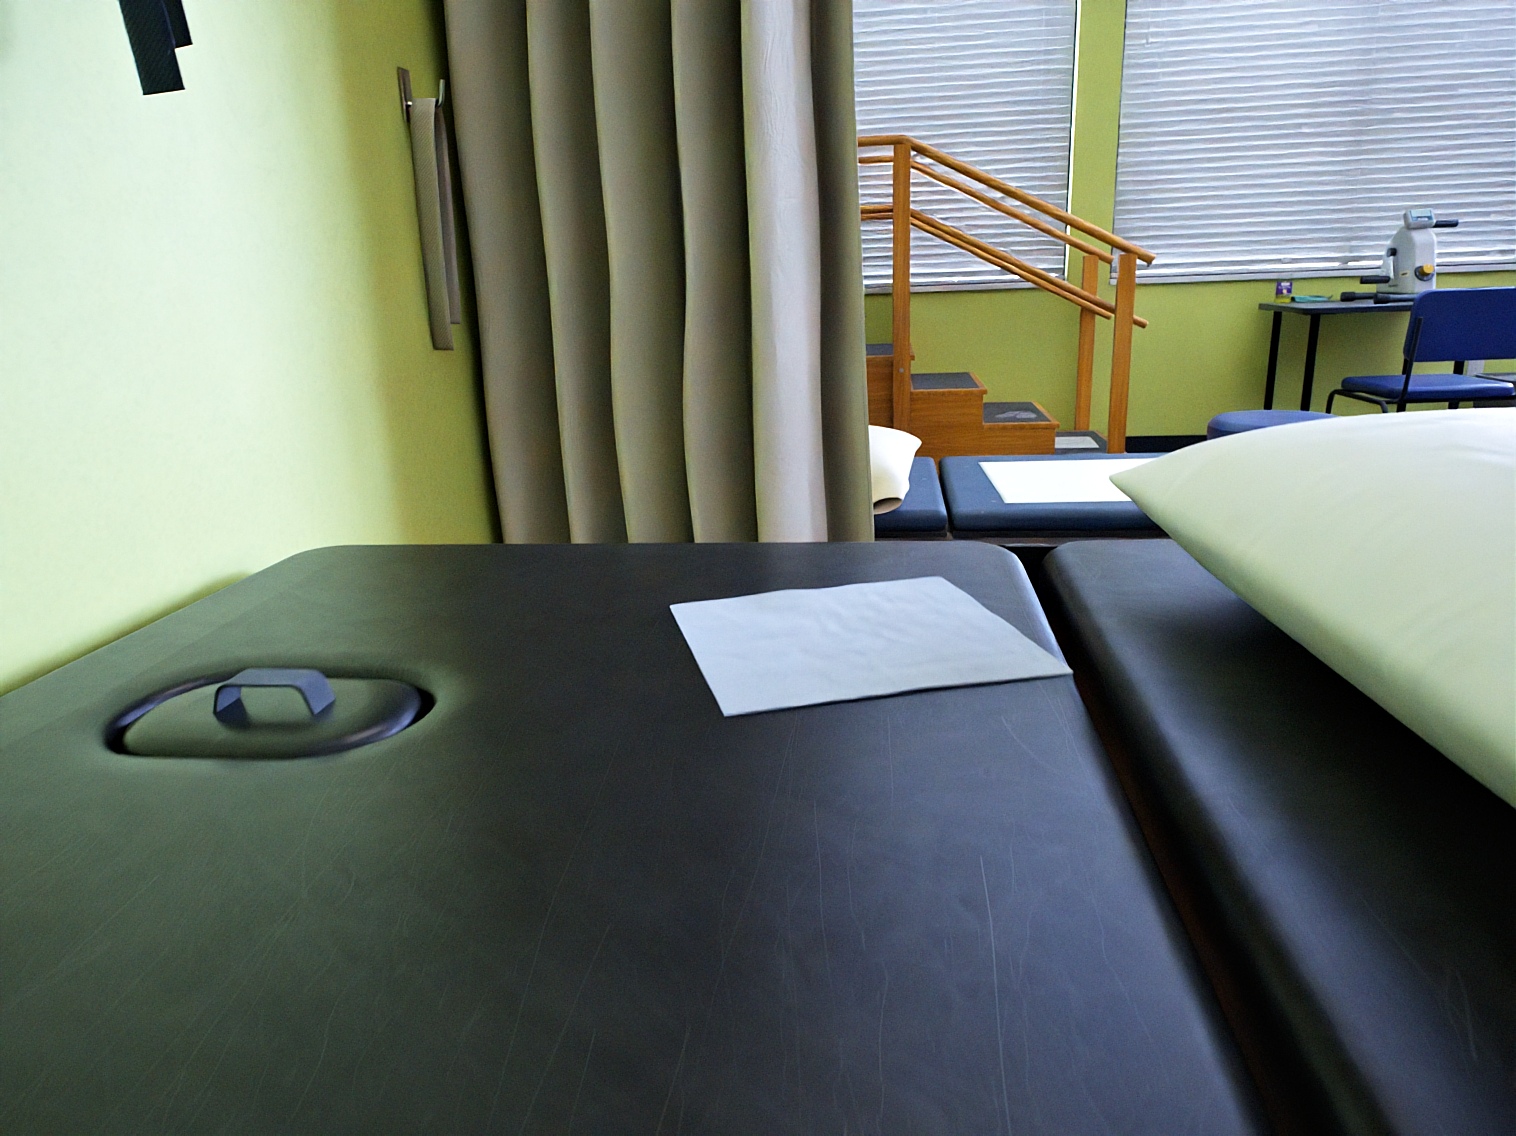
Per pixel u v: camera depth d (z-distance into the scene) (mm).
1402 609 412
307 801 465
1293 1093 312
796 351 1364
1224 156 4810
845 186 1395
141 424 789
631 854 412
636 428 1403
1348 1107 287
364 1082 300
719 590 750
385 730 547
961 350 5190
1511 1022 306
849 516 1540
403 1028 321
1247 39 4665
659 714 542
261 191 941
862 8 4829
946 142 4942
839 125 1380
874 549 846
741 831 426
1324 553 480
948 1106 283
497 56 1325
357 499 1110
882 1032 311
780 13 1249
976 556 815
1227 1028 320
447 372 1337
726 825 431
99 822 454
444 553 888
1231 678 560
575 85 1338
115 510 763
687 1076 297
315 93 1030
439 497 1313
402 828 439
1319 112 4709
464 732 529
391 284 1187
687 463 1380
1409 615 407
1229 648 601
